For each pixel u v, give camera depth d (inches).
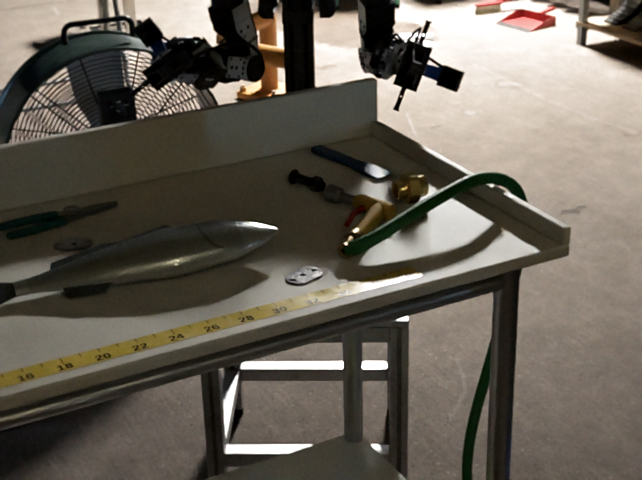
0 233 75.74
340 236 74.06
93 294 67.74
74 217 77.04
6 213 78.64
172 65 86.99
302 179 81.08
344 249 70.61
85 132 79.74
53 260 71.94
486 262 70.23
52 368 60.39
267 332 64.01
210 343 62.57
